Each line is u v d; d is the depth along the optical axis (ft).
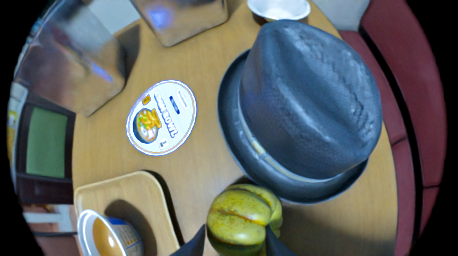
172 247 0.695
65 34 0.438
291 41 0.516
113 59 0.928
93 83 0.810
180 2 0.745
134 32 1.245
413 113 1.117
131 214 0.778
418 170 1.137
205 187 0.770
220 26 1.037
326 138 0.365
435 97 0.657
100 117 1.029
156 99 0.952
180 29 0.939
